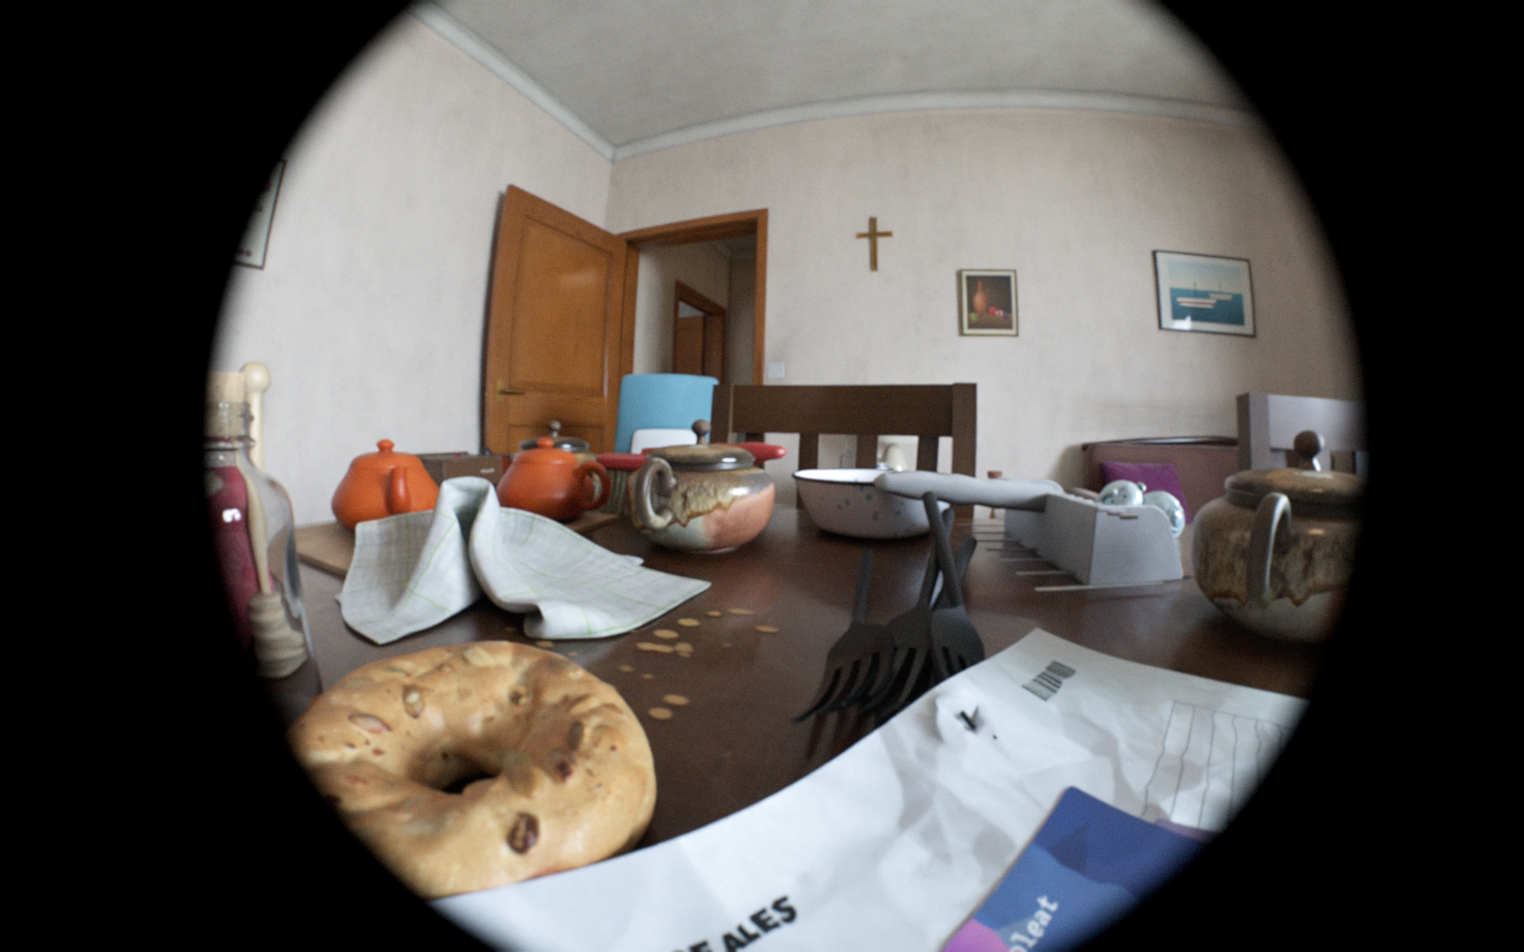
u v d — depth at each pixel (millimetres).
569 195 2497
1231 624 158
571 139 2424
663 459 306
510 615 186
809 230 2465
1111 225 1996
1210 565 159
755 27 1753
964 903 58
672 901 53
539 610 190
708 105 2378
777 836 71
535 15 1510
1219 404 1867
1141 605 197
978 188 2191
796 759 108
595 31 1686
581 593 202
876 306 2379
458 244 1808
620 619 186
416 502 278
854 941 52
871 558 281
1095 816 73
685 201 2679
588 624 171
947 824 76
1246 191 1726
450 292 1807
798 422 708
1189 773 80
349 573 190
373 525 233
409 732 71
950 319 2274
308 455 1223
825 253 2445
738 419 728
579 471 371
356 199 1282
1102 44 1546
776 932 52
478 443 2037
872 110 2313
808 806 78
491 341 1944
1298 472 139
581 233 2410
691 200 2667
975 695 115
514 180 2068
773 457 422
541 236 2148
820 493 360
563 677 98
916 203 2291
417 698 76
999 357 2211
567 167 2438
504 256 1947
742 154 2562
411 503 273
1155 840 62
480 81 1703
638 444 1767
